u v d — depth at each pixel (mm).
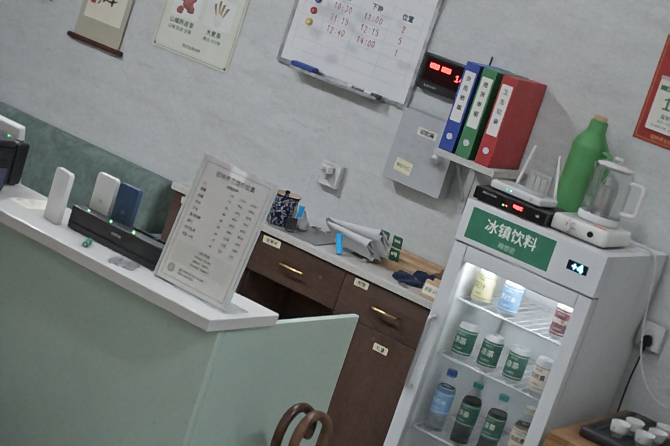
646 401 4927
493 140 4964
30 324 3611
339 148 5569
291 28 5671
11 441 3646
